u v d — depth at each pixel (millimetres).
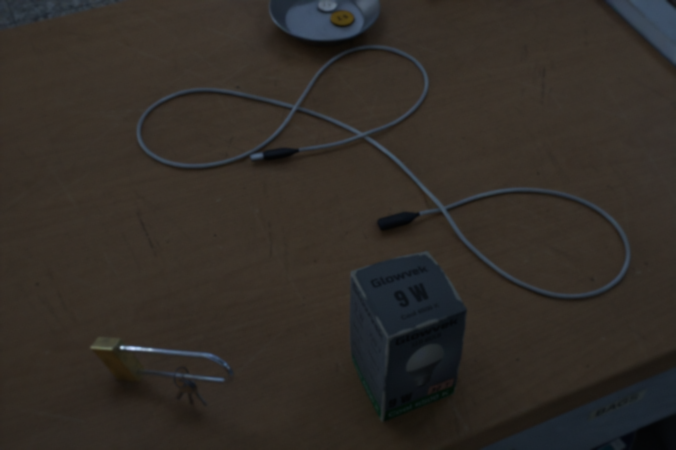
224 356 773
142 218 871
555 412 768
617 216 877
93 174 907
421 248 850
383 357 670
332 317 800
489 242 855
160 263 837
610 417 878
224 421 734
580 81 1002
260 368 766
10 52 1025
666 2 1058
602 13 1079
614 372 767
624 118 964
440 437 727
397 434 728
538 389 756
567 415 829
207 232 861
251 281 824
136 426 731
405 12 1079
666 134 949
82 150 929
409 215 862
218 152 929
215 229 863
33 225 865
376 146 933
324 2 1080
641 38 1049
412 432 729
